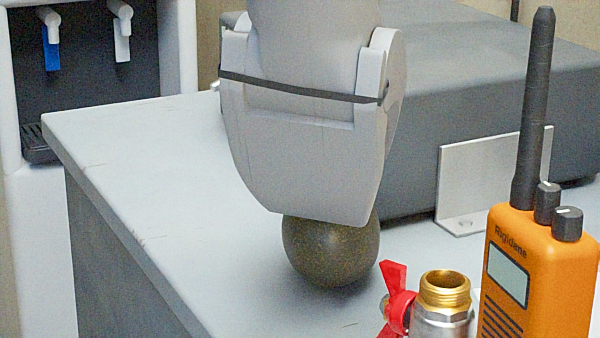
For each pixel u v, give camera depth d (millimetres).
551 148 741
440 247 677
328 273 584
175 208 732
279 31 465
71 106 1558
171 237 687
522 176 464
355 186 517
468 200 716
